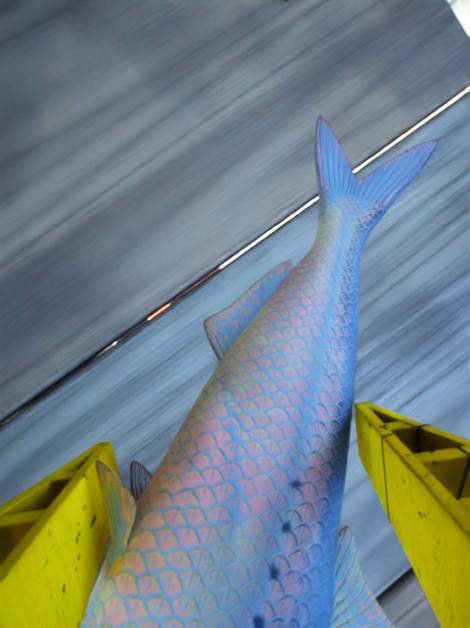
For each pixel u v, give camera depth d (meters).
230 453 0.086
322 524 0.086
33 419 0.217
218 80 0.230
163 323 0.226
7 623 0.055
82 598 0.076
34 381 0.218
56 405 0.219
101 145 0.222
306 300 0.103
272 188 0.234
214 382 0.097
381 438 0.080
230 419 0.090
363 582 0.086
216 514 0.081
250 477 0.084
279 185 0.235
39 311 0.218
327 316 0.102
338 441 0.092
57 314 0.219
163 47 0.226
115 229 0.223
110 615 0.075
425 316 0.246
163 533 0.080
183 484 0.084
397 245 0.243
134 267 0.224
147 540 0.080
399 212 0.243
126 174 0.223
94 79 0.221
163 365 0.226
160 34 0.225
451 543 0.055
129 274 0.224
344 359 0.099
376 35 0.242
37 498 0.081
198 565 0.077
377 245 0.242
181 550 0.078
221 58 0.230
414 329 0.245
